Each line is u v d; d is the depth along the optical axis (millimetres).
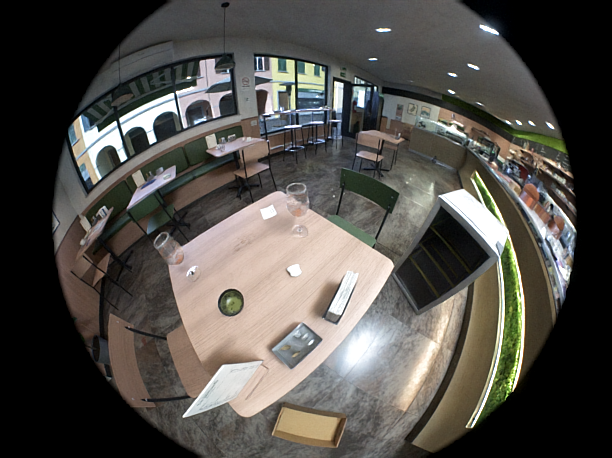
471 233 490
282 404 481
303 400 516
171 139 1530
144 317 677
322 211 1875
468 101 2655
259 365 250
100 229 532
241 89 1947
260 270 481
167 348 572
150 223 1050
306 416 417
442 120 3960
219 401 112
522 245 436
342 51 2281
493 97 1176
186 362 347
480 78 918
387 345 782
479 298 735
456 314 824
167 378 366
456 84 1940
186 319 313
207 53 1065
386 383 562
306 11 752
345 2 516
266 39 1495
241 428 265
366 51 2058
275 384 225
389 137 2222
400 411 355
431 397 360
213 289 410
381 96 4455
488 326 455
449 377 403
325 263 507
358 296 416
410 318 909
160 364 430
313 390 576
